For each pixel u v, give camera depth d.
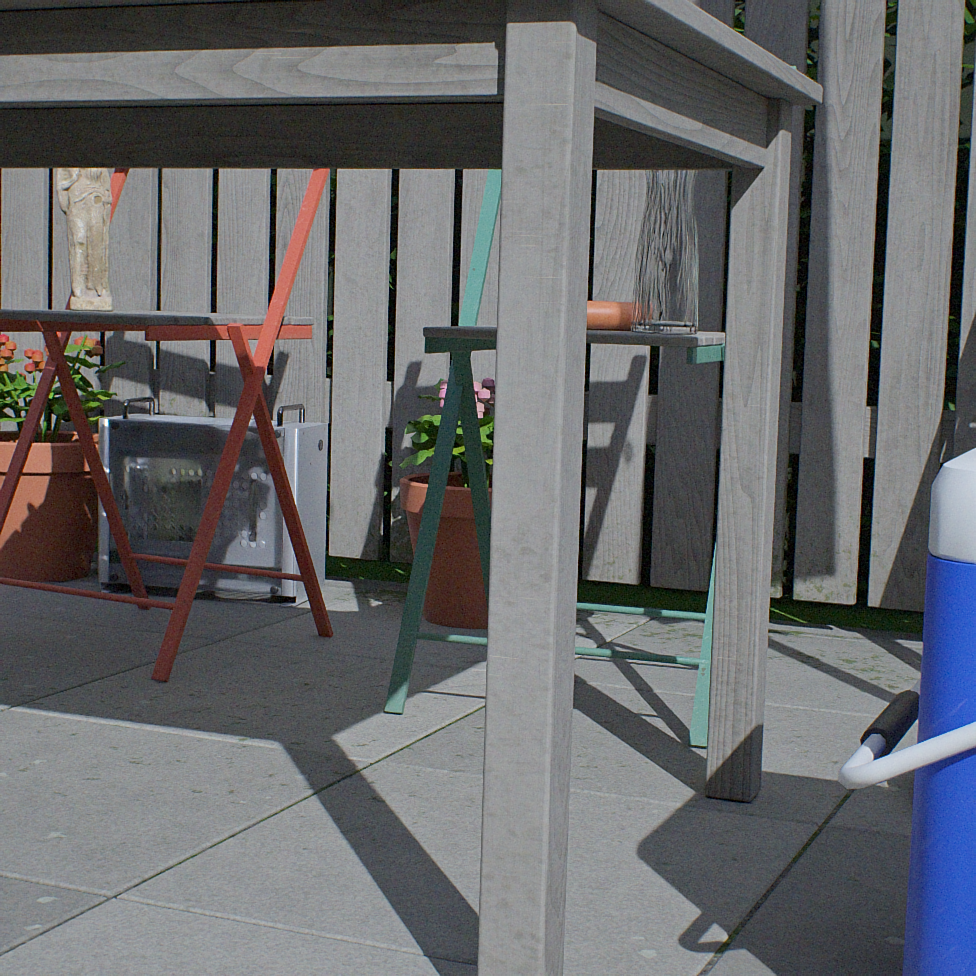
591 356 2.912
